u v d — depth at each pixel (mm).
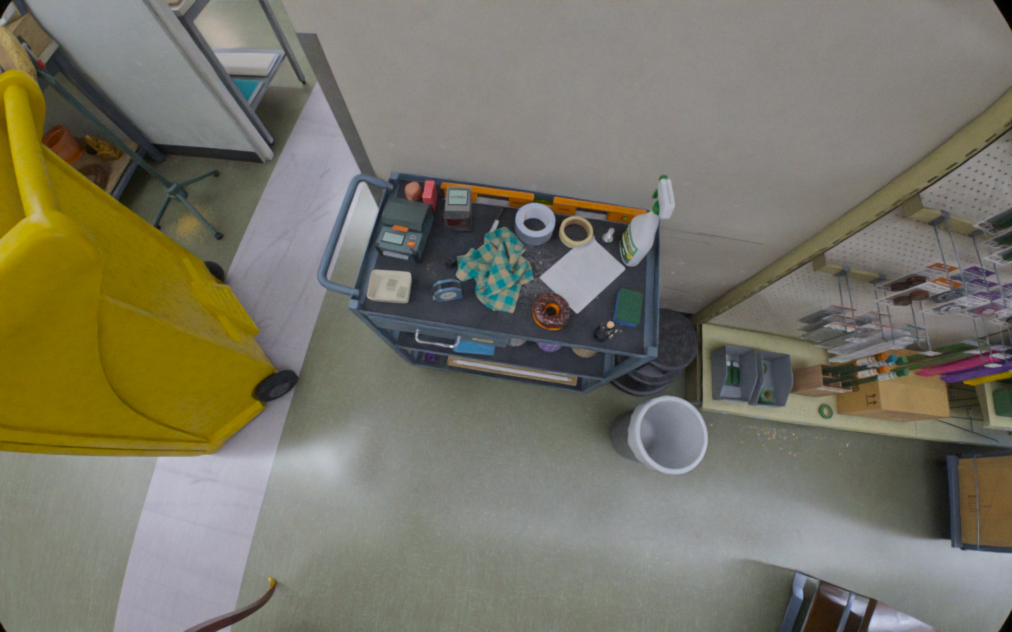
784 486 1688
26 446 842
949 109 626
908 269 1065
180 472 1632
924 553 1579
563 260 1052
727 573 1565
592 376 1336
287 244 2027
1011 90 518
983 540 1315
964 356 1098
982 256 916
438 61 781
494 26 691
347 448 1699
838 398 1663
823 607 1378
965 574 1532
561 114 868
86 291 746
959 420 1651
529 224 1088
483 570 1555
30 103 842
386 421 1743
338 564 1542
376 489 1647
